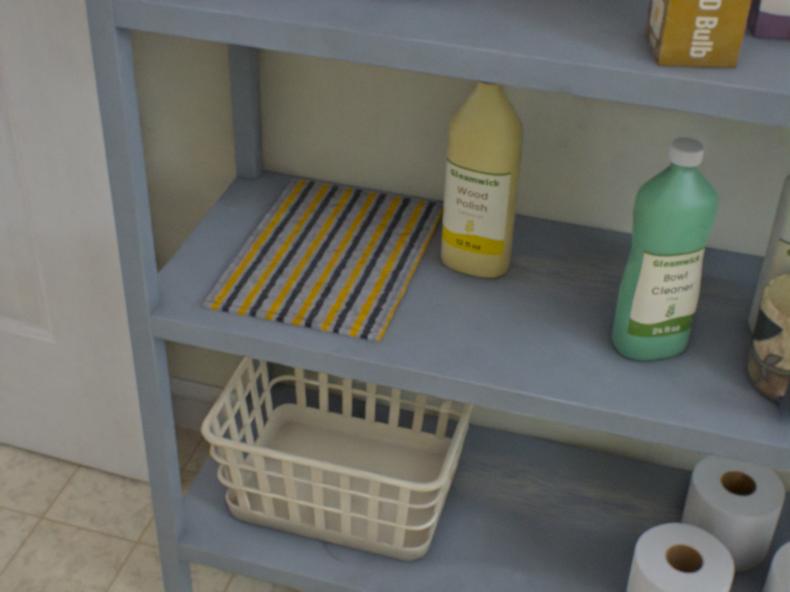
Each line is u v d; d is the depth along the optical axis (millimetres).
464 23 1014
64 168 1434
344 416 1623
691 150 1087
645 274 1152
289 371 1730
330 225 1401
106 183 1426
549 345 1230
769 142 1317
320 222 1406
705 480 1439
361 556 1456
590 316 1274
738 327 1264
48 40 1334
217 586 1587
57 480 1742
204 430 1404
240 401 1507
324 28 1002
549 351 1222
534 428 1656
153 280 1247
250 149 1471
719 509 1400
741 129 1318
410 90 1410
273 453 1376
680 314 1182
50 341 1621
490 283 1320
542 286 1318
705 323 1269
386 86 1416
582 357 1215
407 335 1238
